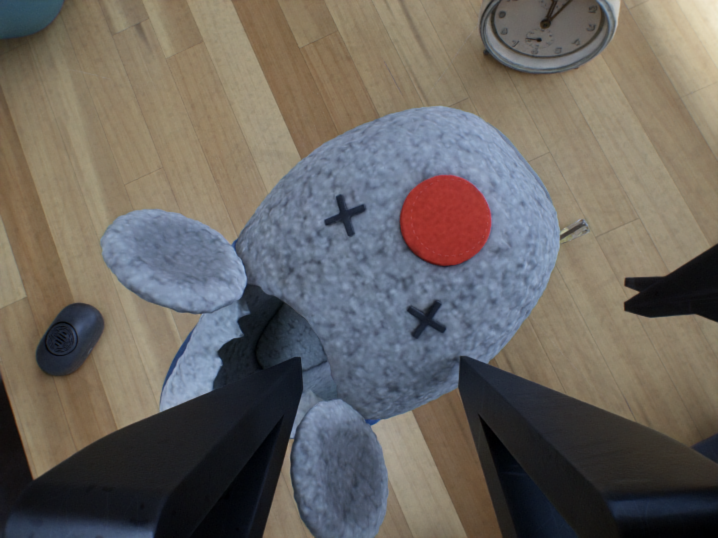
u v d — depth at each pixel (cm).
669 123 49.9
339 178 14.0
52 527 6.8
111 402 50.8
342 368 14.4
